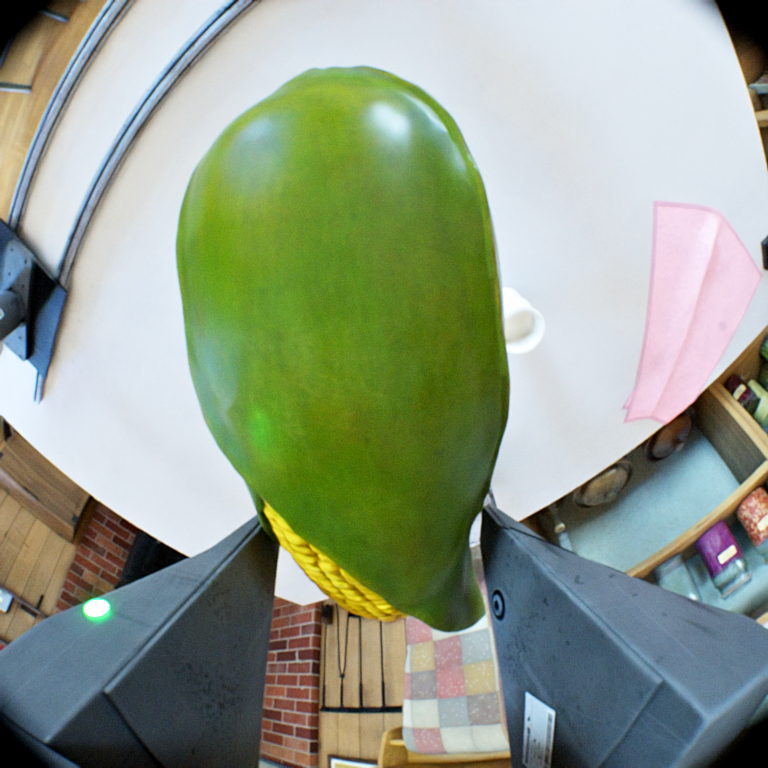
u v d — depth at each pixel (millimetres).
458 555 73
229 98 224
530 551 59
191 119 231
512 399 446
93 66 155
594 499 862
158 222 291
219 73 205
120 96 191
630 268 336
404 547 55
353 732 900
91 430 463
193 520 608
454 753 577
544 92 226
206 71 200
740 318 364
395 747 706
